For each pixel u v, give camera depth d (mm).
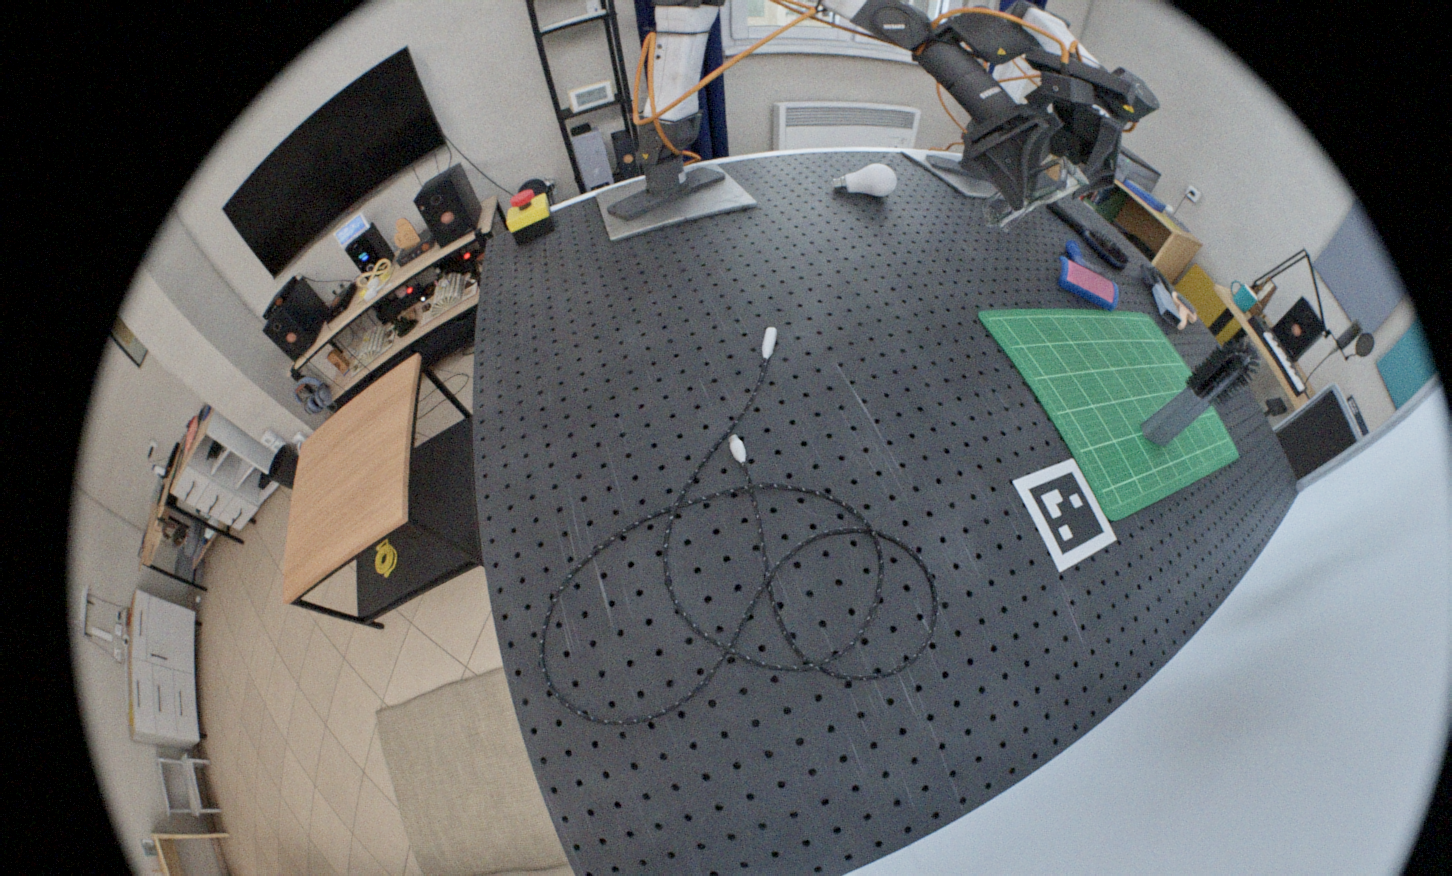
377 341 1139
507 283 457
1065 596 332
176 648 747
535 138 905
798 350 402
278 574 1162
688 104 329
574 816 286
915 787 293
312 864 812
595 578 338
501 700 1051
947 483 361
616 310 425
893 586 336
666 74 271
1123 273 500
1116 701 305
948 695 312
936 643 323
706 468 364
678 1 146
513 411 387
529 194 422
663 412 381
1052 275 468
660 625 328
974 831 252
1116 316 448
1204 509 361
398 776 967
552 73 647
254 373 748
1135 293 482
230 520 1030
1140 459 372
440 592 1142
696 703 312
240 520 1094
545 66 508
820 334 414
